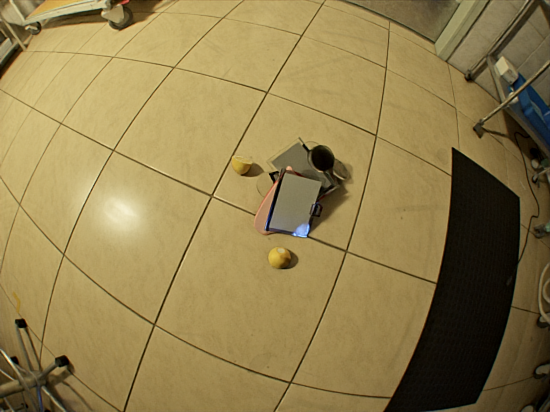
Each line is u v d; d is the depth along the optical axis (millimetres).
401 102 810
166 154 693
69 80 816
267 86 793
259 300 568
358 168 702
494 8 491
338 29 953
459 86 903
